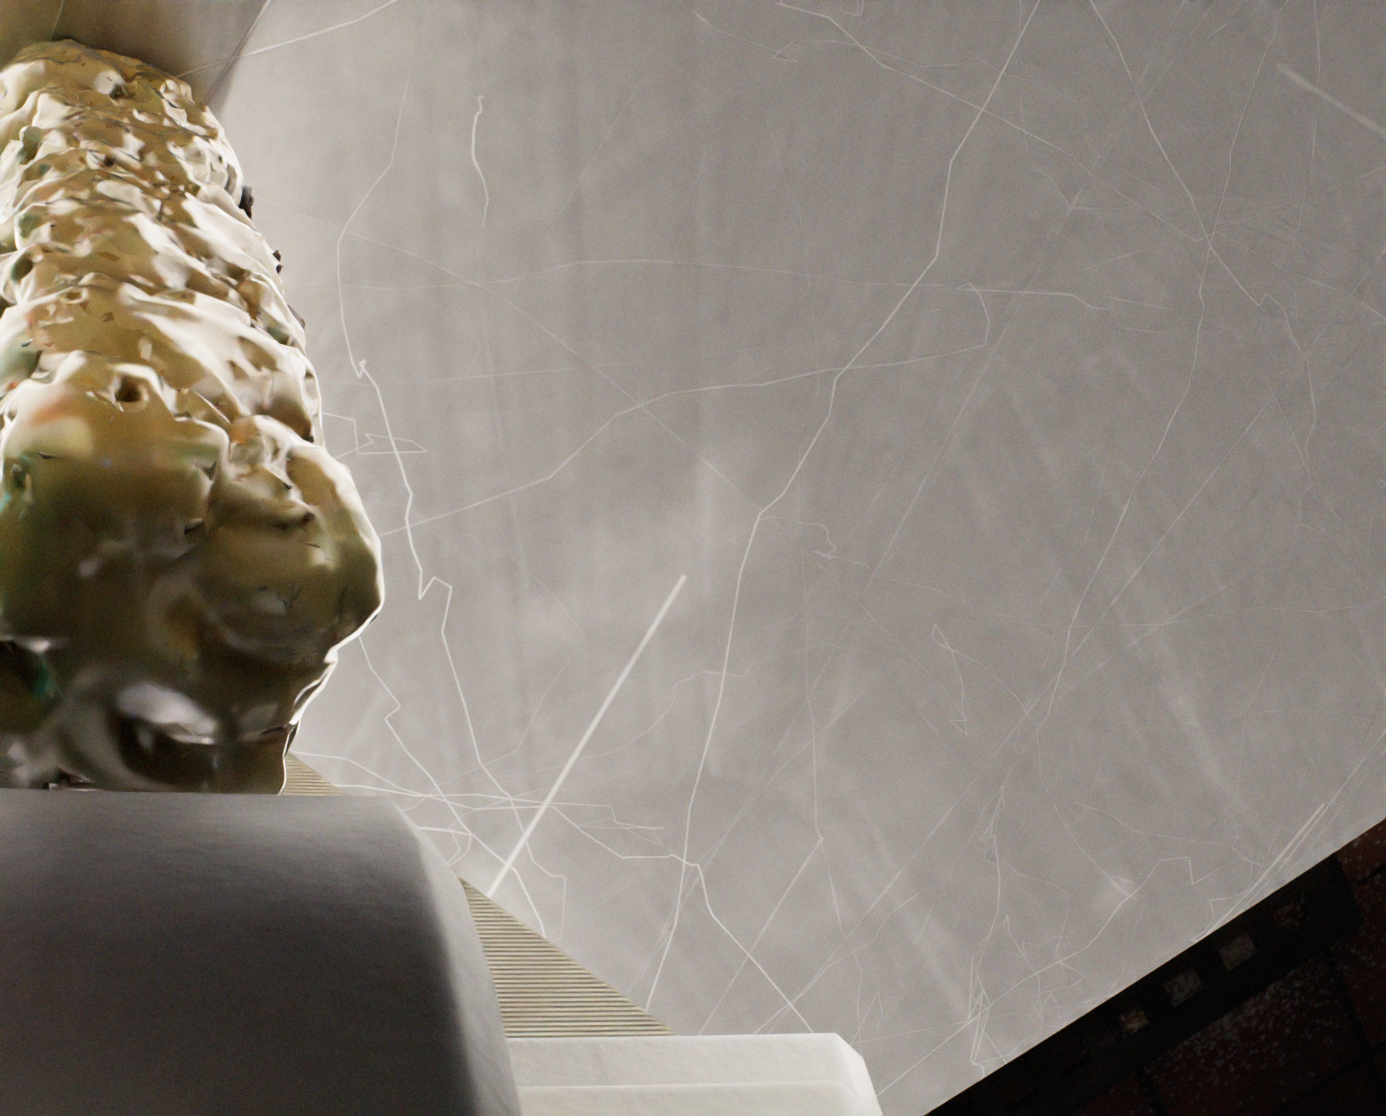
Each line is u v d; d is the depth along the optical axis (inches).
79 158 4.48
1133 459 7.55
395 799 7.27
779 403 7.07
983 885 8.14
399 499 6.83
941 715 7.76
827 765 7.71
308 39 6.16
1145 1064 58.81
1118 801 8.16
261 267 4.33
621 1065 3.35
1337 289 7.50
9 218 4.18
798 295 6.93
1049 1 6.75
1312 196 7.32
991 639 7.69
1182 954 57.32
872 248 6.94
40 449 3.05
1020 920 8.27
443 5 6.23
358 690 7.06
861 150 6.79
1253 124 7.14
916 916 8.11
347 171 6.35
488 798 7.37
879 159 6.81
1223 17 6.94
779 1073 3.39
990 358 7.22
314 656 3.30
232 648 3.20
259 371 3.66
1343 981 60.05
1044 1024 8.54
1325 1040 60.68
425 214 6.47
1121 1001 57.38
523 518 6.98
